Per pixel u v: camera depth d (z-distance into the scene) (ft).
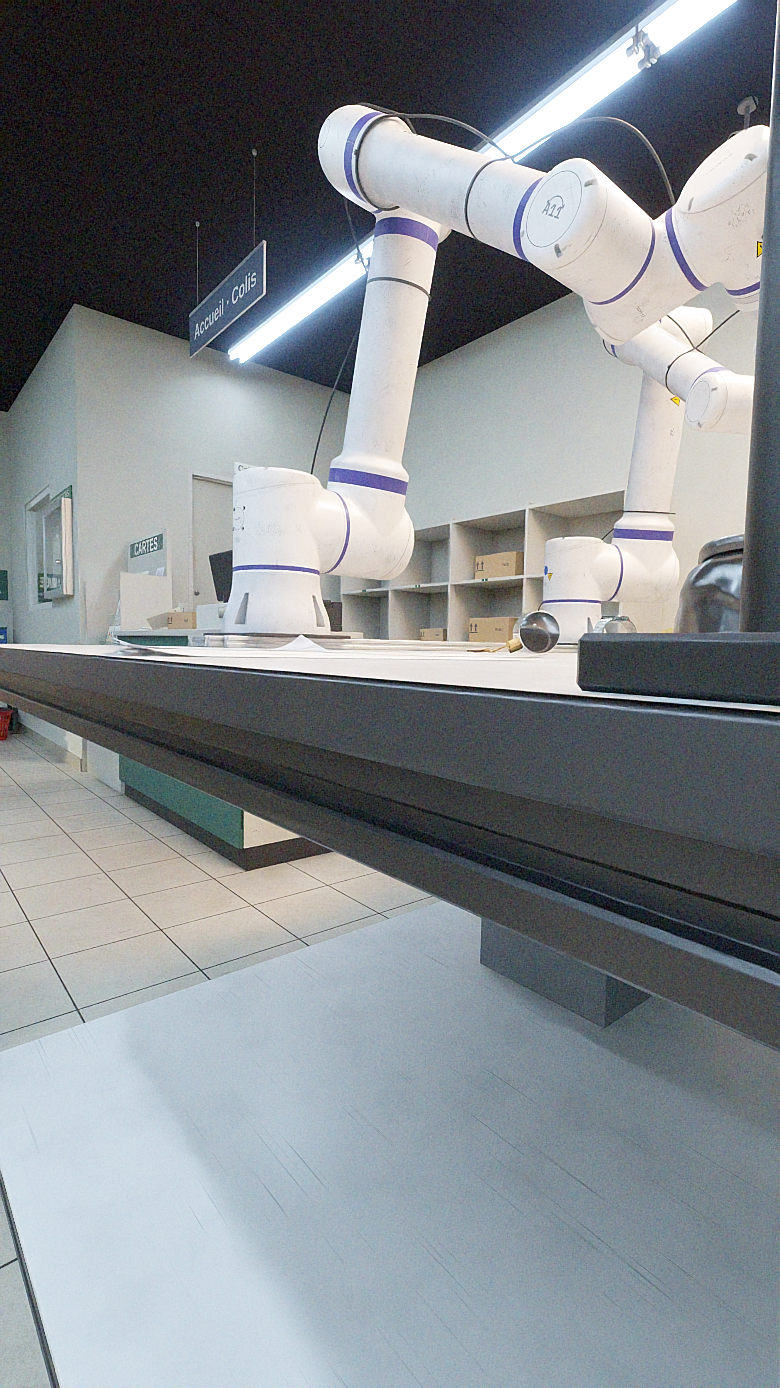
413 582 15.082
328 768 0.661
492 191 2.535
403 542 4.145
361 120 3.115
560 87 7.511
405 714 0.515
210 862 8.198
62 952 5.762
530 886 0.468
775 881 0.340
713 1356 1.883
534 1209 2.365
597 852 0.422
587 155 8.783
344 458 3.934
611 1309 2.011
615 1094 2.986
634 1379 1.819
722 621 1.984
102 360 13.323
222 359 14.958
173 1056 3.195
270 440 15.889
